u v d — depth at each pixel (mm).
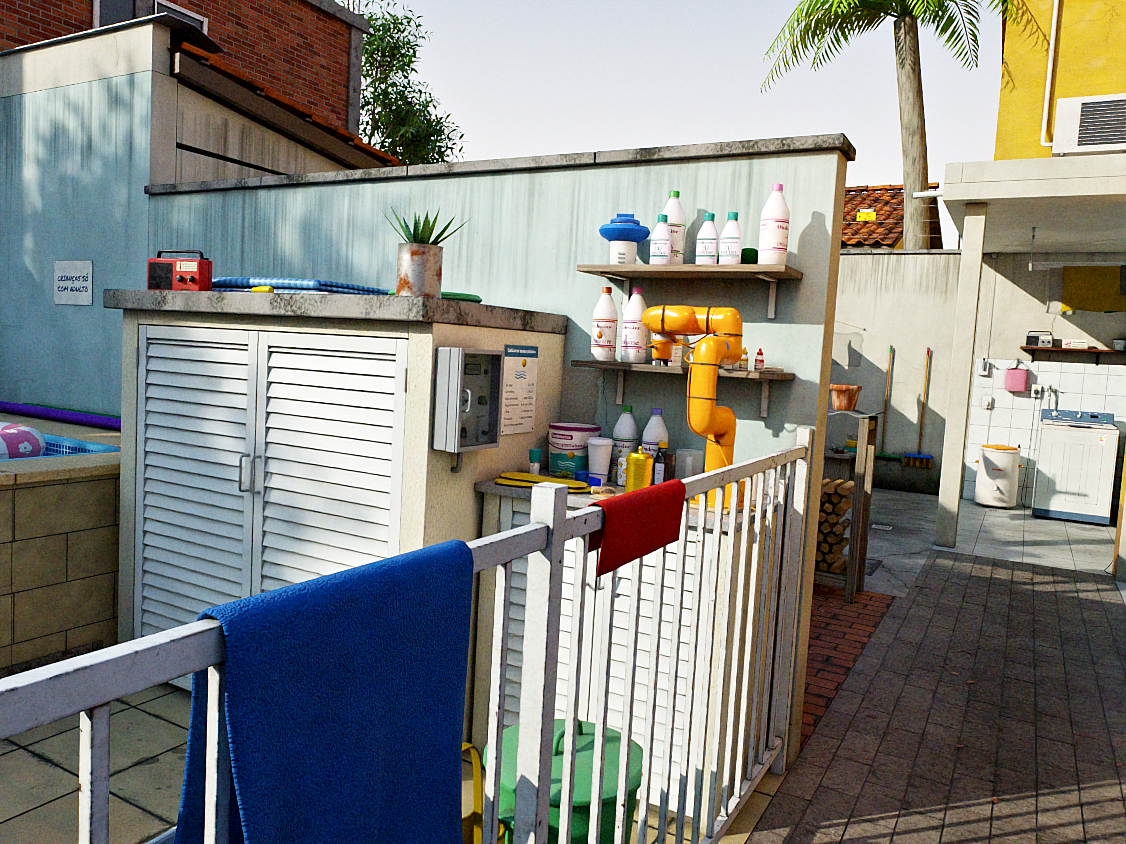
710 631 1952
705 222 2604
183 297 2828
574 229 3027
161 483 3046
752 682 2531
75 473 3054
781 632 2563
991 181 5976
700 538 1834
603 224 2969
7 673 2916
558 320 2990
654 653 1649
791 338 2658
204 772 775
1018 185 5893
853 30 10766
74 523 3087
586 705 2500
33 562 2969
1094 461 7634
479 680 2687
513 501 2601
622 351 2794
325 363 2614
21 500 2915
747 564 2368
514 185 3146
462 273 3280
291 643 777
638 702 2429
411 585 926
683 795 1878
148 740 2678
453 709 987
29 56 4693
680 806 1883
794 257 2644
